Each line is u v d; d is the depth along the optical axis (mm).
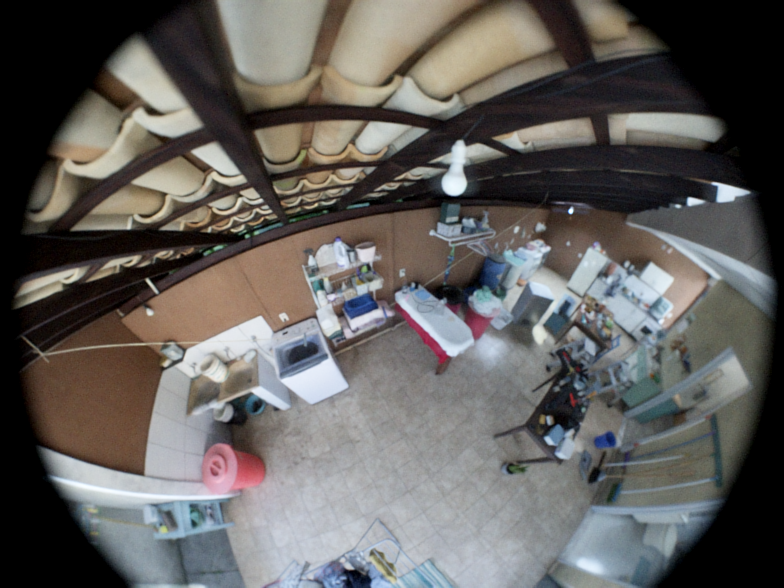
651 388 1079
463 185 376
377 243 1945
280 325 1879
